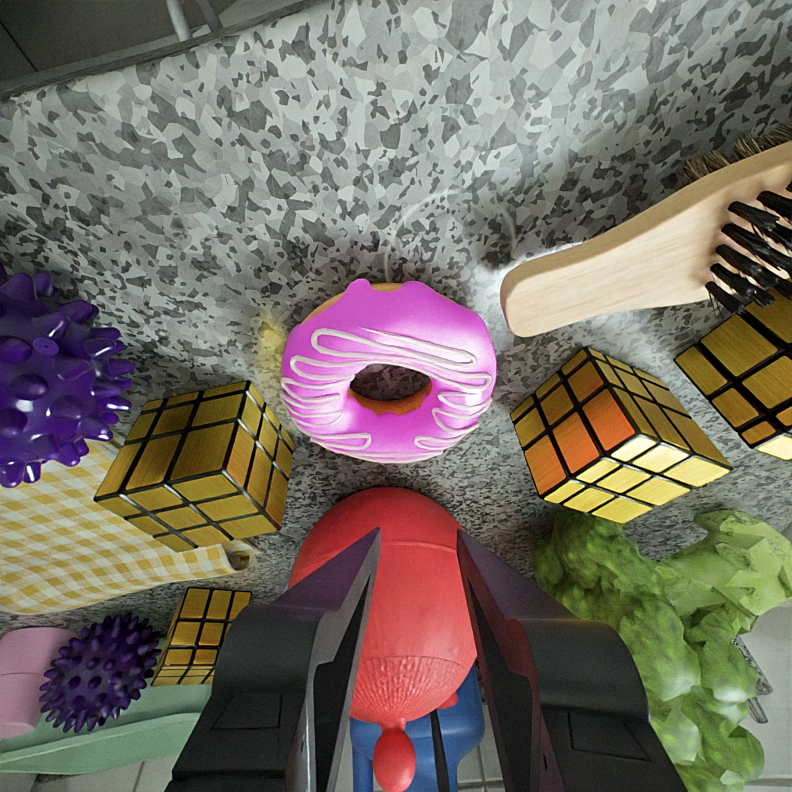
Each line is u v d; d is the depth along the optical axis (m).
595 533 0.280
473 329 0.165
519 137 0.145
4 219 0.157
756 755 0.246
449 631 0.226
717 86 0.141
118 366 0.166
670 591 0.299
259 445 0.210
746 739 0.247
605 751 0.079
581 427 0.196
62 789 0.557
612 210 0.164
